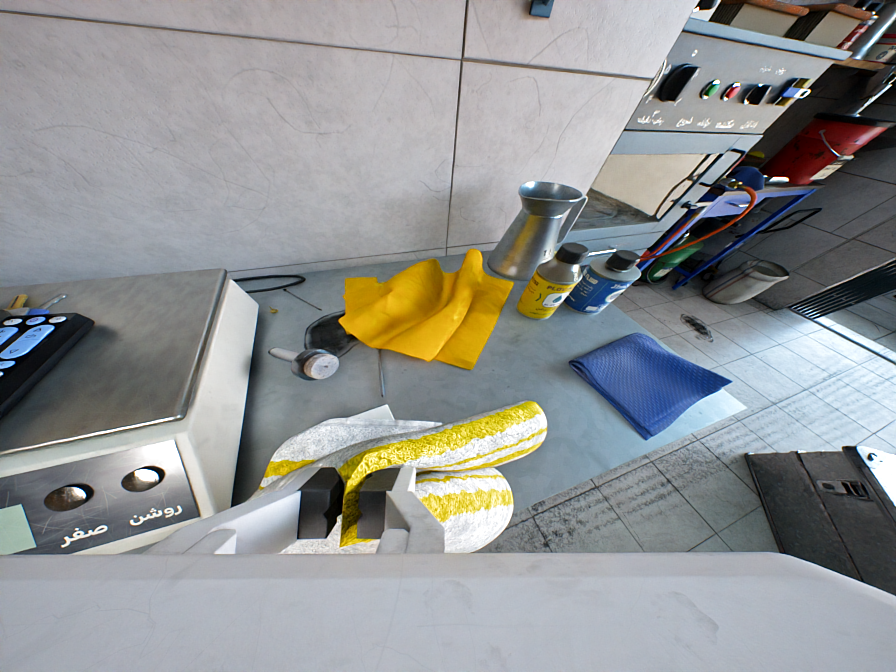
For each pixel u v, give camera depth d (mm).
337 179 339
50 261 320
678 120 564
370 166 337
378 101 282
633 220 974
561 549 812
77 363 207
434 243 491
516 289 464
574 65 309
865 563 691
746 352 1482
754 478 997
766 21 470
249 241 376
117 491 182
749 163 1160
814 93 1176
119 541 182
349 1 219
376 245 453
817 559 771
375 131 306
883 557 669
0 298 247
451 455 100
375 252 466
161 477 188
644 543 838
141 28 200
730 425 1154
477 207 449
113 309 248
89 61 206
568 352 370
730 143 669
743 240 1449
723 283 1698
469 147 355
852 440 1148
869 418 1234
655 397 322
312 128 285
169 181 287
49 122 226
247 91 246
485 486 172
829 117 969
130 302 256
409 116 303
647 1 278
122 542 182
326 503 74
